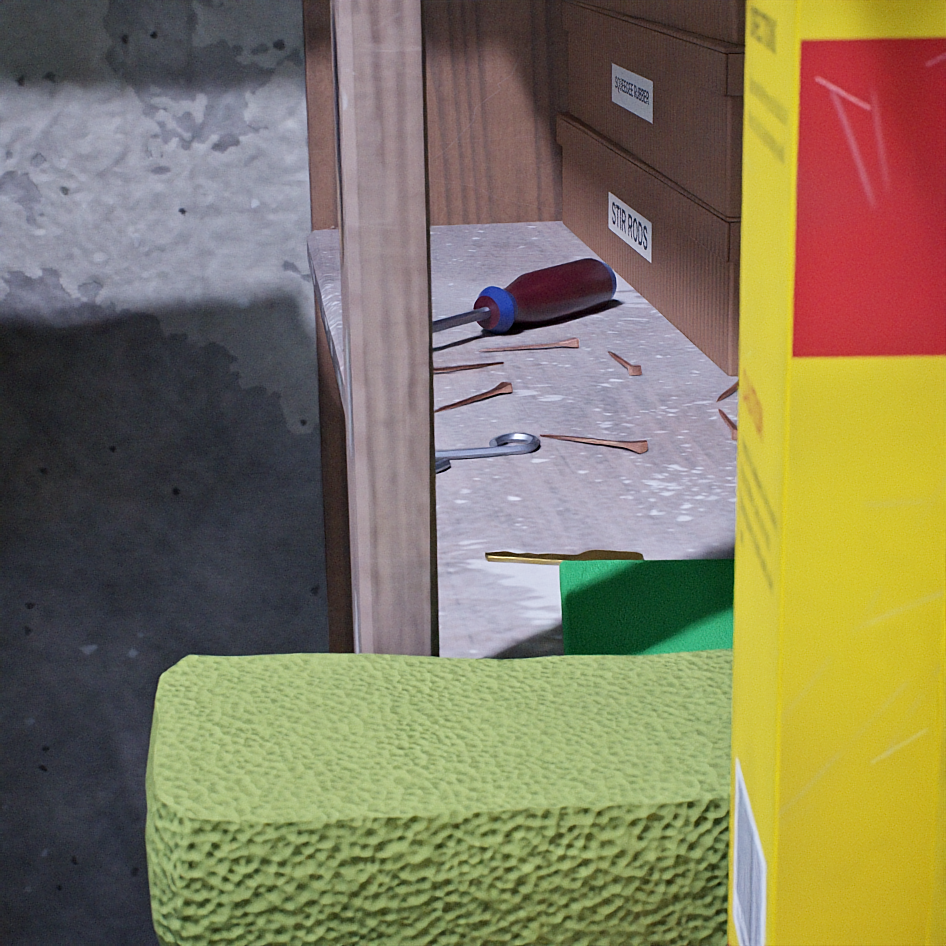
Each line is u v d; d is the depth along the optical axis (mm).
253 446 1409
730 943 401
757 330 343
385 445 488
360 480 491
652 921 417
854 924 333
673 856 413
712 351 955
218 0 1322
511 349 987
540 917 412
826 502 312
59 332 1370
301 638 1453
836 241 301
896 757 324
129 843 1481
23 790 1460
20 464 1393
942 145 296
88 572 1420
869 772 325
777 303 316
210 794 408
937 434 309
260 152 1353
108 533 1414
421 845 404
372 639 501
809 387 307
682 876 415
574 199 1307
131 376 1385
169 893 404
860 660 319
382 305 478
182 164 1349
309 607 1447
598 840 410
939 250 301
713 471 778
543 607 635
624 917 415
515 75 1338
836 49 293
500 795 412
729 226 904
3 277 1355
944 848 306
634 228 1119
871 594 316
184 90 1336
